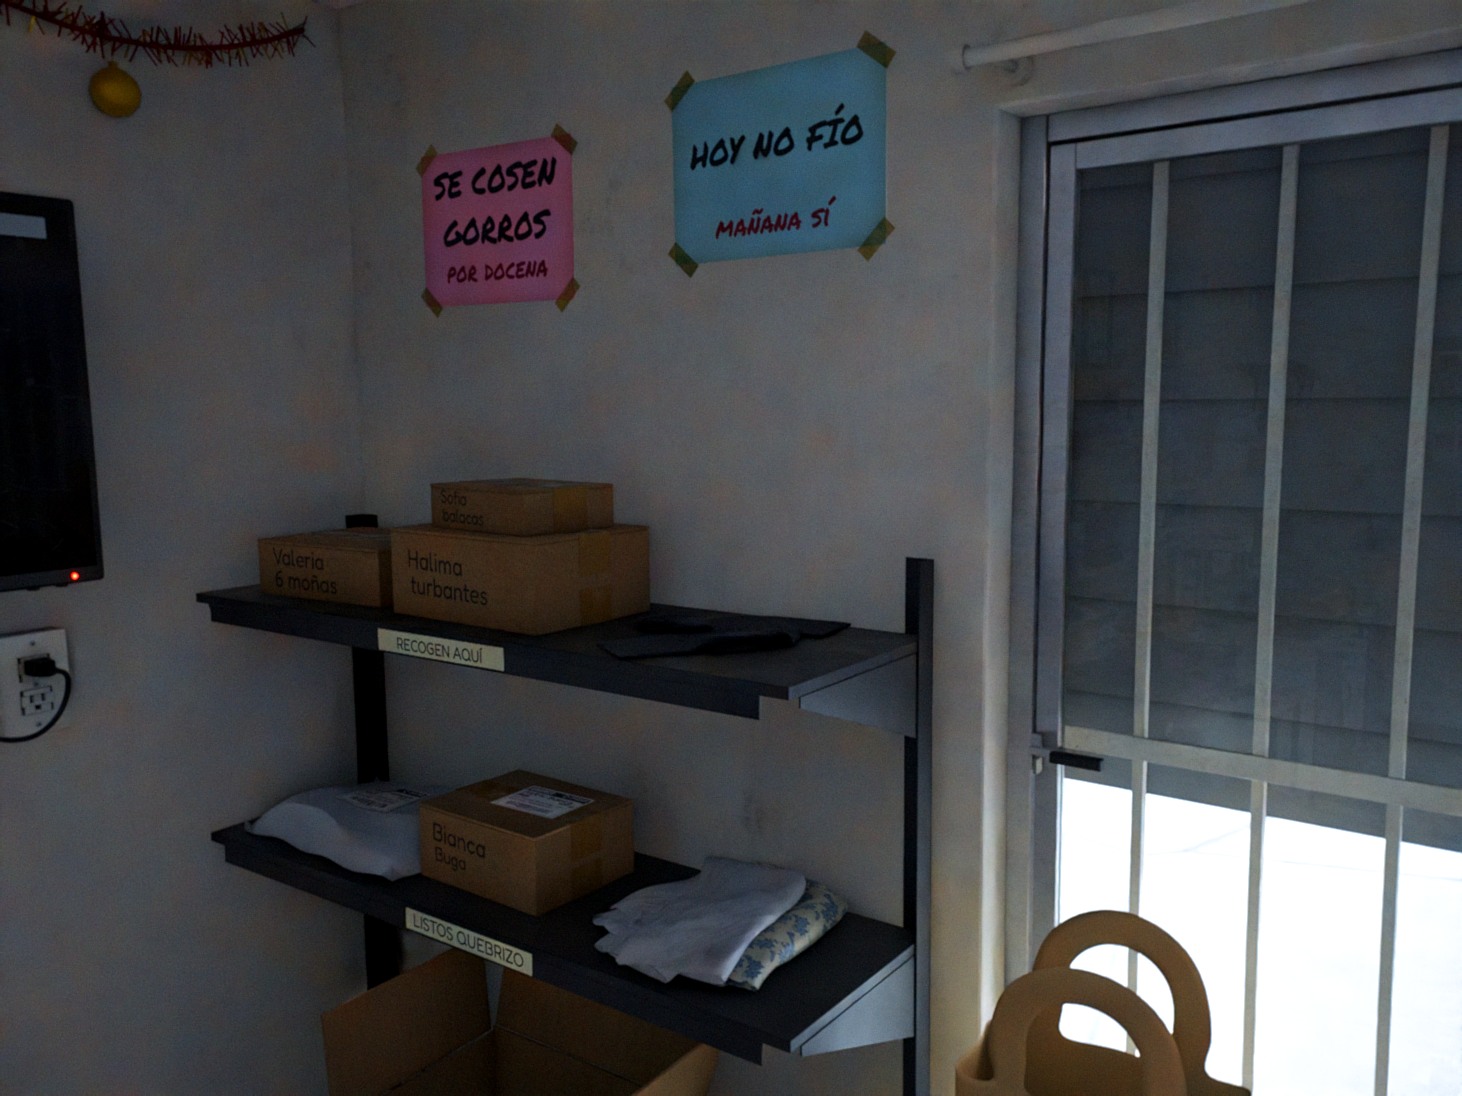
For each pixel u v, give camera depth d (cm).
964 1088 107.4
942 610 128.2
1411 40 99.1
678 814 153.2
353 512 182.0
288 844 157.9
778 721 142.4
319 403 176.0
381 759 182.7
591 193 150.5
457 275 166.0
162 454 158.0
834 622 131.2
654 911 131.2
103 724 154.3
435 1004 155.5
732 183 137.9
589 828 140.4
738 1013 113.8
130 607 156.0
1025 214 124.0
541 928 132.1
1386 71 104.5
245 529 168.0
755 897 128.1
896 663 120.1
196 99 158.7
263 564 157.0
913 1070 132.9
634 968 122.0
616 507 153.8
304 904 180.0
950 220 123.0
